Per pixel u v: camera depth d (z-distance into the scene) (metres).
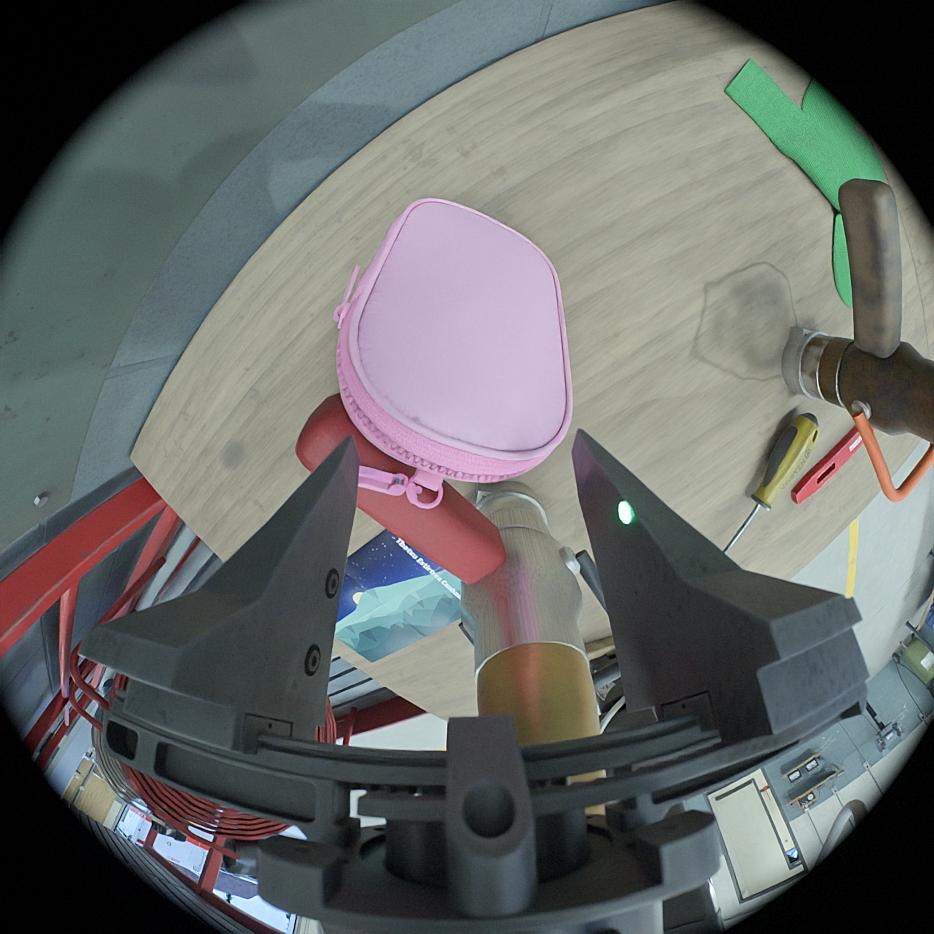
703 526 0.306
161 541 0.499
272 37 0.052
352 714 0.679
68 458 0.152
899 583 1.753
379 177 0.191
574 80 0.154
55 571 0.170
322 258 0.214
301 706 0.067
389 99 0.149
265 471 0.281
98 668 0.784
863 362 0.148
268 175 0.150
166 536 0.497
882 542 1.501
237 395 0.253
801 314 0.218
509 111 0.169
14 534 0.120
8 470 0.094
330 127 0.145
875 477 0.286
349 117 0.146
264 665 0.055
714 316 0.227
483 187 0.196
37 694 0.318
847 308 0.209
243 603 0.053
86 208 0.058
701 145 0.168
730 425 0.264
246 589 0.057
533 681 0.124
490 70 0.153
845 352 0.169
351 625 0.354
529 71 0.153
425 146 0.182
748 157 0.166
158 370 0.228
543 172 0.190
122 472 0.290
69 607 0.237
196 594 0.054
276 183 0.162
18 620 0.118
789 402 0.253
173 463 0.277
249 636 0.052
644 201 0.195
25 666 0.231
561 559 0.194
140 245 0.099
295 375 0.249
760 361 0.239
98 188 0.056
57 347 0.091
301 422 0.264
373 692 0.677
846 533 1.438
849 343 0.167
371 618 0.349
